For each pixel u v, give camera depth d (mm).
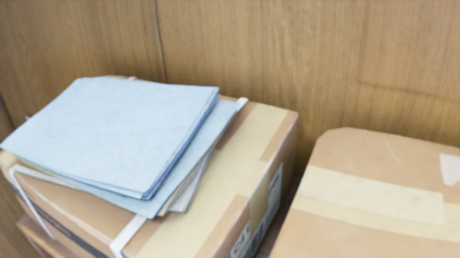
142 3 415
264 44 387
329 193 285
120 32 466
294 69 390
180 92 355
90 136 297
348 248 232
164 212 234
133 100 352
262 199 312
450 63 299
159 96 353
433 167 296
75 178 245
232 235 252
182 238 235
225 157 316
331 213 265
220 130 313
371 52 337
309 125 427
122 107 341
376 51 334
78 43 520
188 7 398
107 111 336
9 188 888
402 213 255
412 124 361
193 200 269
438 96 326
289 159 385
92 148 280
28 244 976
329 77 377
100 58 516
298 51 375
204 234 238
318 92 394
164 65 468
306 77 390
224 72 434
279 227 389
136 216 250
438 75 313
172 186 250
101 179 240
